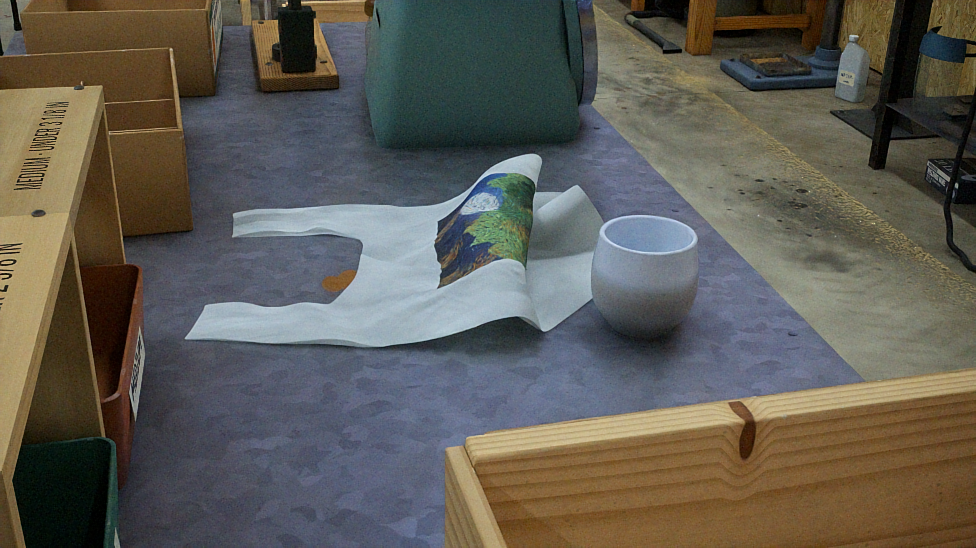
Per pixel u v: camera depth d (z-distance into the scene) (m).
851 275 2.988
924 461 0.492
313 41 1.455
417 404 0.803
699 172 3.651
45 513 0.636
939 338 2.689
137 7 1.658
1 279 0.518
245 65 1.566
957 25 4.188
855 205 3.426
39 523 0.637
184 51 1.406
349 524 0.682
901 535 0.509
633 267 0.854
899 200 3.470
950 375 0.492
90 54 1.243
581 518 0.456
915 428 0.482
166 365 0.844
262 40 1.610
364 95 1.453
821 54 4.611
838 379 0.845
